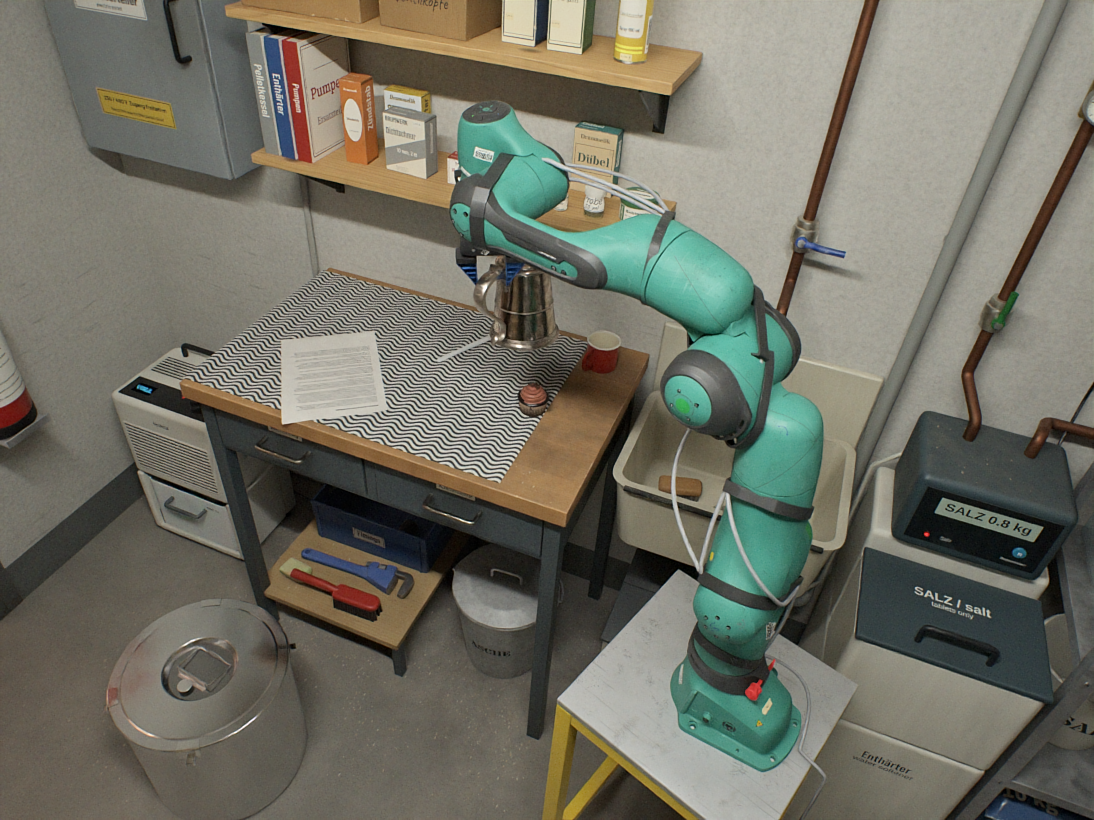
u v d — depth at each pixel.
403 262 1.951
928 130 1.341
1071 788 1.503
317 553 2.182
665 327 1.747
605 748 1.292
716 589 1.048
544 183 1.071
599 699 1.325
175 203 2.136
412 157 1.584
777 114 1.419
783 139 1.440
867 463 1.715
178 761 1.585
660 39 1.421
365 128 1.592
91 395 2.248
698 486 1.813
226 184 2.025
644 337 1.807
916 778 1.562
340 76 1.636
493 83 1.591
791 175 1.472
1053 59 1.217
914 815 1.634
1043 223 1.305
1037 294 1.426
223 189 2.039
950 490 1.396
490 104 1.093
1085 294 1.395
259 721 1.628
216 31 1.650
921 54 1.280
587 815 1.848
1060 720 1.369
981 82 1.271
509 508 1.466
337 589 2.049
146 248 2.287
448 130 1.692
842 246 1.512
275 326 1.819
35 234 1.943
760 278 1.615
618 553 2.270
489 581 1.998
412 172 1.605
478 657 2.068
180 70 1.689
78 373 2.183
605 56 1.343
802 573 1.566
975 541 1.434
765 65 1.380
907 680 1.413
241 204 2.046
